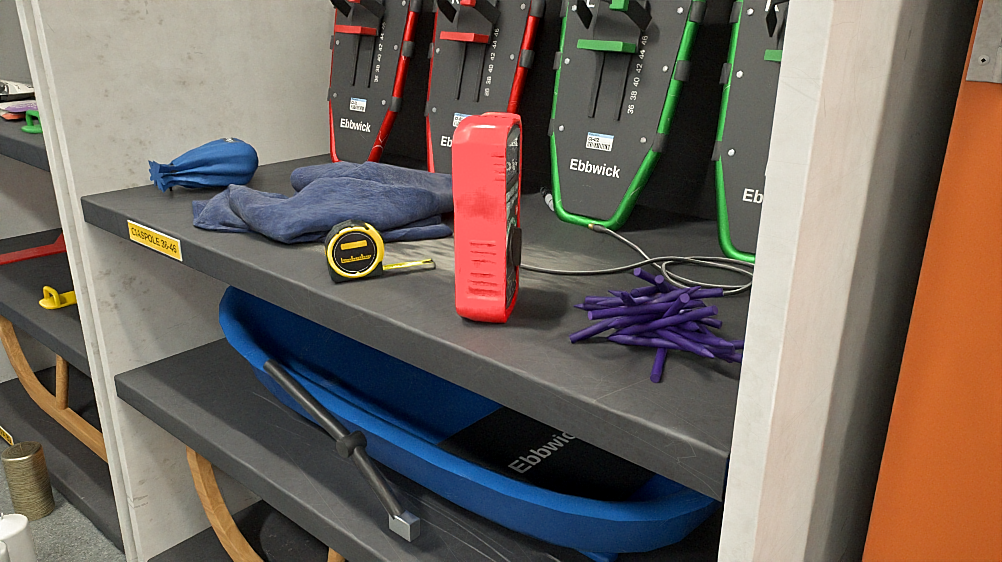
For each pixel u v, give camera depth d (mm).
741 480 534
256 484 1042
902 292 700
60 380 1817
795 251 468
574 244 982
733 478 538
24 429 1827
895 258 652
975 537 536
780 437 530
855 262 566
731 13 925
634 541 808
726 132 930
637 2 958
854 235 548
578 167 1063
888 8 487
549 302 800
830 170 478
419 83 1403
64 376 1819
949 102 662
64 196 1220
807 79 437
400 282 851
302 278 861
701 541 911
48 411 1874
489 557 882
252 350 1098
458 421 1130
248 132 1370
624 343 700
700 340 657
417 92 1412
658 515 769
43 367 2112
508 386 669
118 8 1164
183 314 1358
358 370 1262
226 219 1015
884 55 503
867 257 587
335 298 810
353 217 951
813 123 442
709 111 1054
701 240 1001
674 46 970
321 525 953
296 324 1310
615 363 671
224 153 1195
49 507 1615
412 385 1227
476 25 1160
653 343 682
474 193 689
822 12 423
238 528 1498
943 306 510
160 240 1037
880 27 484
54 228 2050
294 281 854
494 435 1065
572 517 800
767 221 474
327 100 1402
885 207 591
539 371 656
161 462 1394
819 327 538
